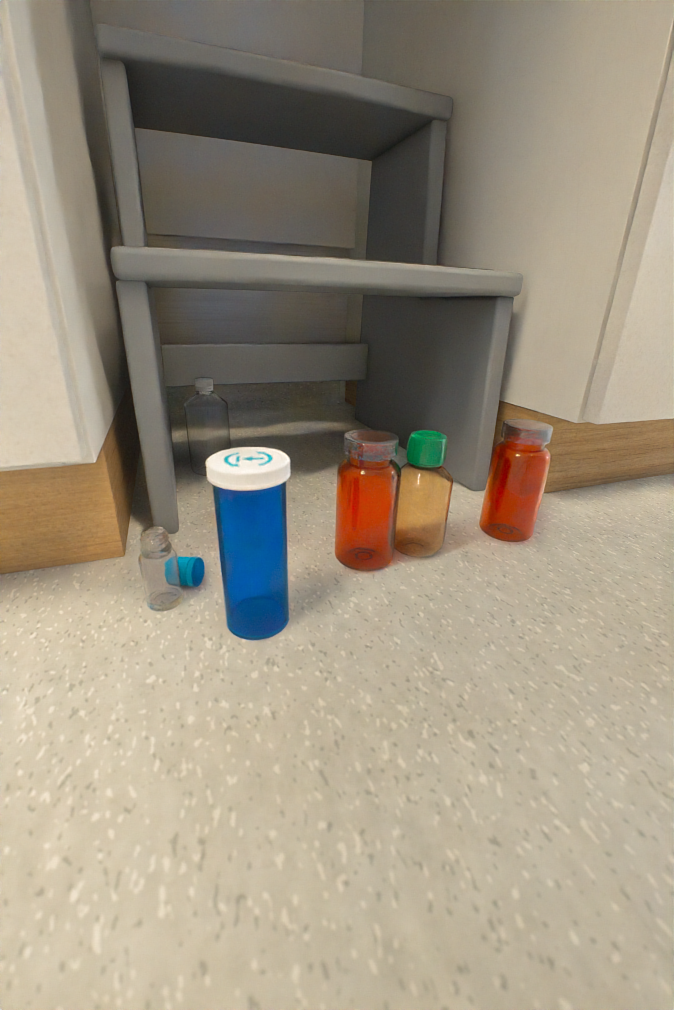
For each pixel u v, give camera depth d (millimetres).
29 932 138
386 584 328
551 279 408
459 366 492
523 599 314
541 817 177
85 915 143
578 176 367
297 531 401
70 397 236
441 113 471
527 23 391
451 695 234
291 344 663
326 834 170
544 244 410
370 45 658
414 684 241
